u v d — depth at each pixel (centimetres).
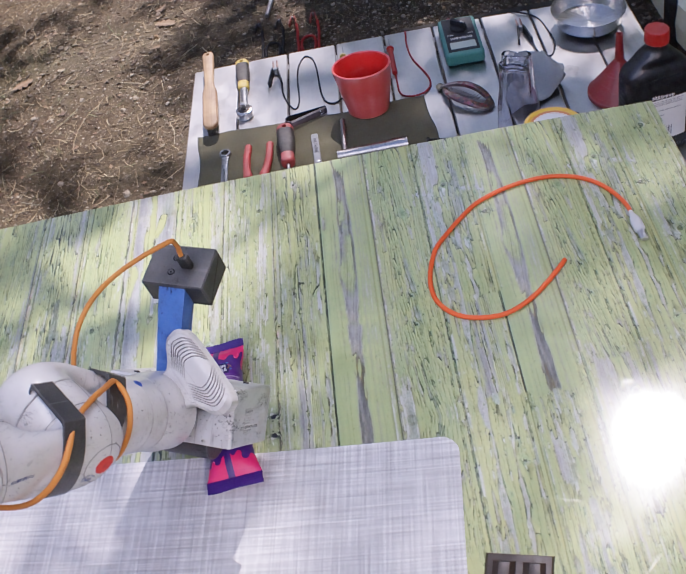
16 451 64.9
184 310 89.0
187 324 89.9
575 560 84.2
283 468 97.5
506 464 92.8
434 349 104.7
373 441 97.8
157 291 90.5
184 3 363.1
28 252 130.9
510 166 123.6
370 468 95.4
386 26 321.6
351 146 170.2
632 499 87.2
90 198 285.3
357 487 94.2
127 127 308.7
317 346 108.4
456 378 101.4
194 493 97.3
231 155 175.3
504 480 91.5
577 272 108.5
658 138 122.0
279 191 129.1
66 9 381.8
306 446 99.0
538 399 97.4
